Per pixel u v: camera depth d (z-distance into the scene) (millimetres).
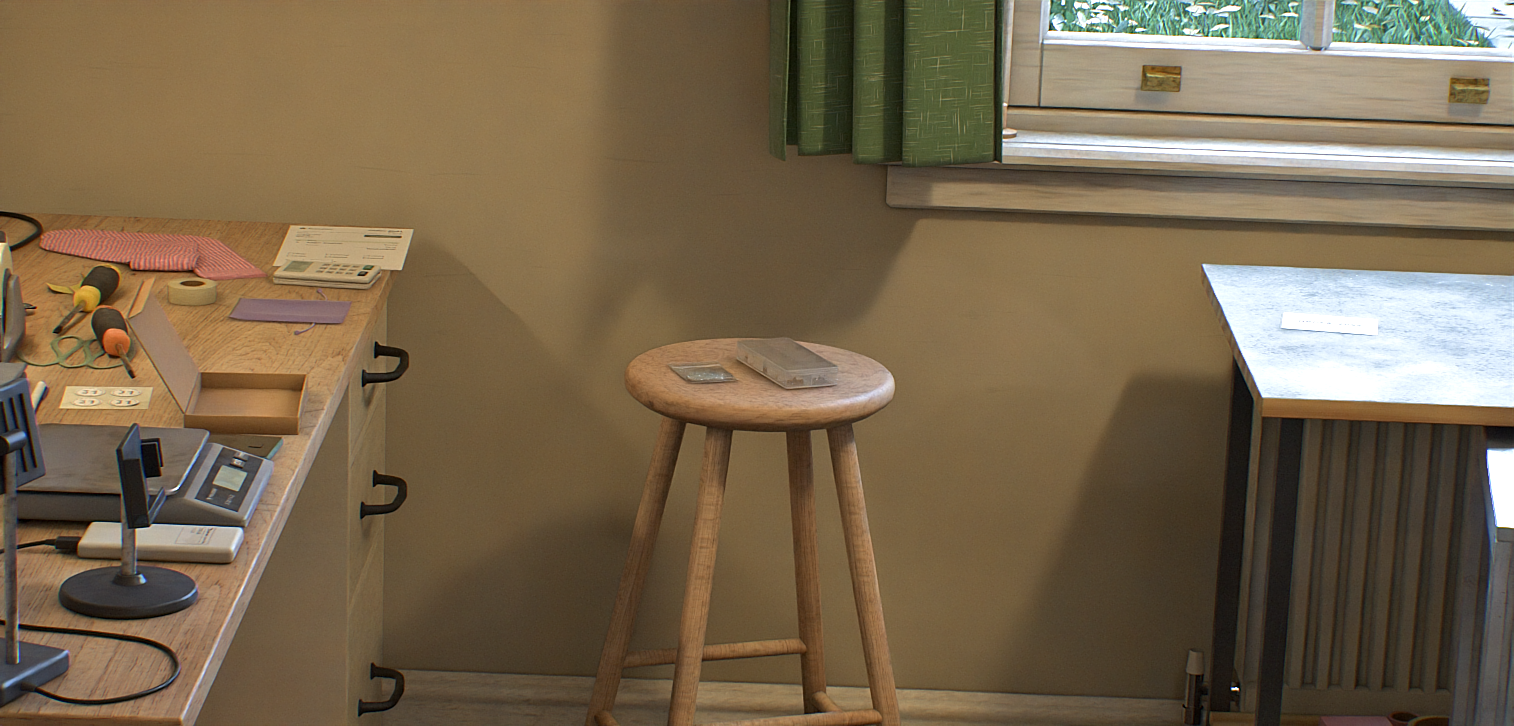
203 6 4452
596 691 4406
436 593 4640
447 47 4462
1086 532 4612
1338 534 4510
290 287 4154
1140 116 4555
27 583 3120
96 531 3217
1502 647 3572
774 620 4645
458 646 4658
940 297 4536
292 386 3732
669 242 4521
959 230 4514
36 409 3635
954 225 4513
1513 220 4489
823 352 4323
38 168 4505
